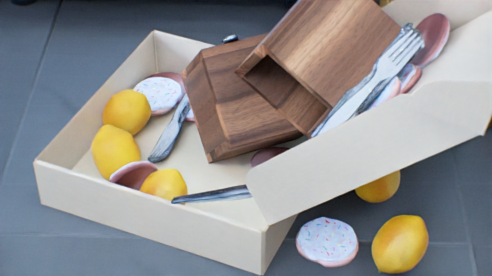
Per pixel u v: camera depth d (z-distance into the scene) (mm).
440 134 926
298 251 1181
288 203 1073
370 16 1113
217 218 1121
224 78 1191
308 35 1089
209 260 1173
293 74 1082
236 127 1185
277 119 1201
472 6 1162
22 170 1293
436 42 1139
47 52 1498
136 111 1296
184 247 1179
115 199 1174
